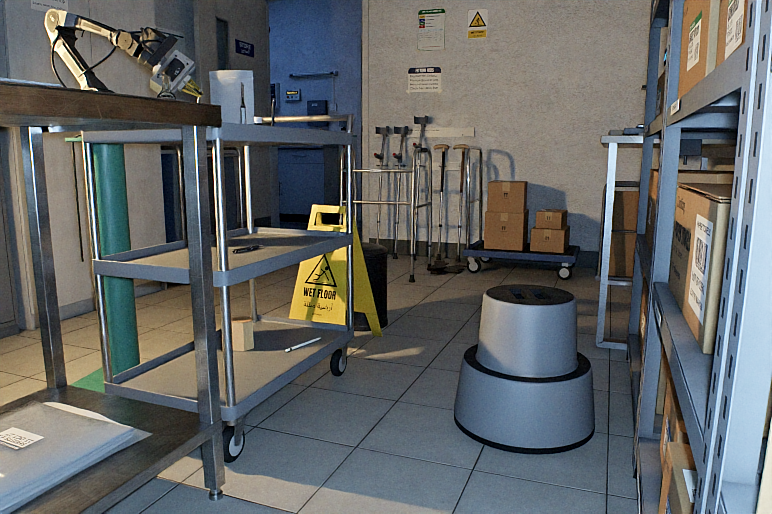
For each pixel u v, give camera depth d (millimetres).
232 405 1444
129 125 1289
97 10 2785
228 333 1410
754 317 492
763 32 445
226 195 3814
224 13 4194
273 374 1719
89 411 1271
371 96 4526
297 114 6992
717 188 1034
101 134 1439
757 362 497
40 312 1438
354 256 2442
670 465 966
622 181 3926
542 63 4034
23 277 2566
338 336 2084
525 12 4016
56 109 835
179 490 1373
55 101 832
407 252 4632
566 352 1593
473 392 1634
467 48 4201
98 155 1780
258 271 1509
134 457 1139
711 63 927
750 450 511
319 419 1761
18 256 2555
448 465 1502
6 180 2502
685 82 1134
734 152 2430
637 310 2264
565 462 1511
